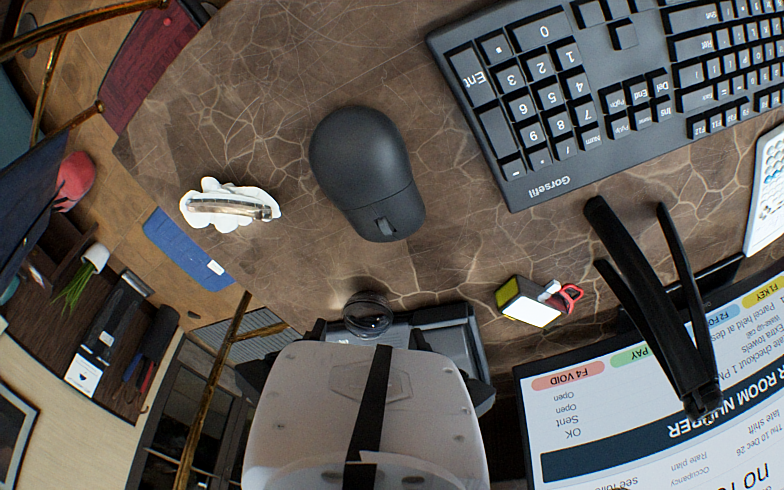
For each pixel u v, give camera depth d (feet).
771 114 0.440
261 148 0.710
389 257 0.935
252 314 6.635
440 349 1.002
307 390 0.402
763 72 0.334
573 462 0.807
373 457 0.255
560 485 0.780
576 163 0.627
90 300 5.317
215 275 3.182
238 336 3.254
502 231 0.841
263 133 0.682
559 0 0.405
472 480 0.281
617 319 1.093
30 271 3.473
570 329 1.162
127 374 5.354
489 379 1.164
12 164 0.739
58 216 4.212
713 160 0.597
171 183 0.786
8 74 2.318
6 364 2.714
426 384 0.463
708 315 0.790
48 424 3.160
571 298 1.018
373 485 0.241
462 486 0.273
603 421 0.836
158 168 0.750
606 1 0.373
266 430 0.311
